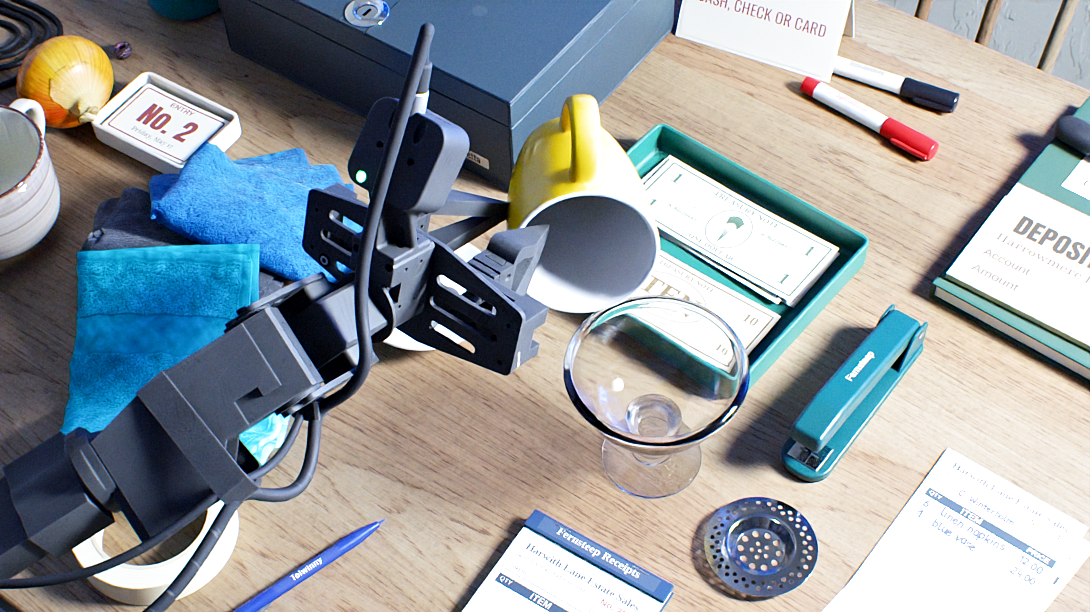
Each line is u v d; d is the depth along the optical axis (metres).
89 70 1.252
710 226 1.206
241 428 0.750
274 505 1.071
